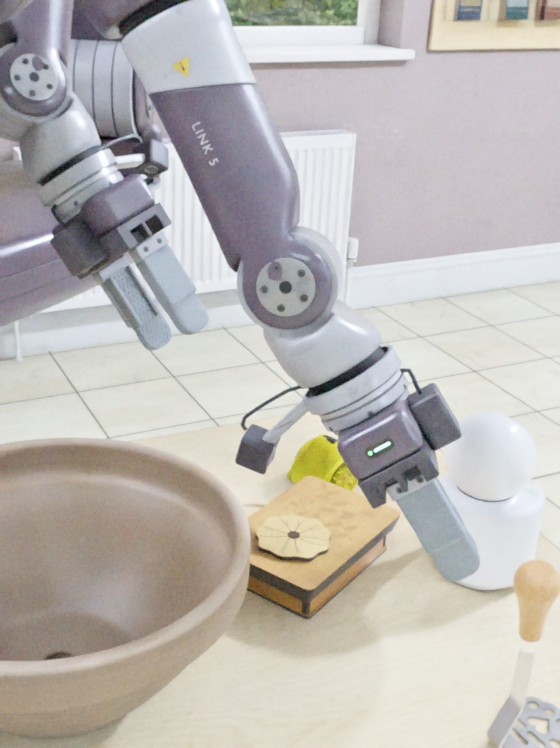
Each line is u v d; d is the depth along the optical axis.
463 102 3.449
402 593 0.849
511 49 3.450
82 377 2.941
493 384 3.014
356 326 0.620
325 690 0.738
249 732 0.696
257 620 0.809
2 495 0.801
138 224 0.767
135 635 0.768
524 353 3.247
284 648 0.779
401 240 3.568
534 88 3.560
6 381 2.895
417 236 3.593
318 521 0.868
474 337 3.358
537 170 3.718
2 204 1.023
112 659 0.576
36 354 3.081
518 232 3.799
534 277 3.903
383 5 3.302
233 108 0.593
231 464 1.040
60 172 0.770
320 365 0.618
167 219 0.783
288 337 0.625
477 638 0.799
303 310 0.610
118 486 0.814
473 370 3.105
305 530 0.854
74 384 2.895
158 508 0.800
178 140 0.608
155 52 0.588
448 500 0.668
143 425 2.679
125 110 1.050
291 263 0.604
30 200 1.042
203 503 0.772
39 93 0.754
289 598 0.817
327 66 3.164
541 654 0.784
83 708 0.606
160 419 2.715
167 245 0.787
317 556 0.826
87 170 0.766
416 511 0.651
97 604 0.796
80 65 1.039
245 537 0.692
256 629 0.798
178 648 0.604
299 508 0.895
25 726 0.620
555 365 3.167
